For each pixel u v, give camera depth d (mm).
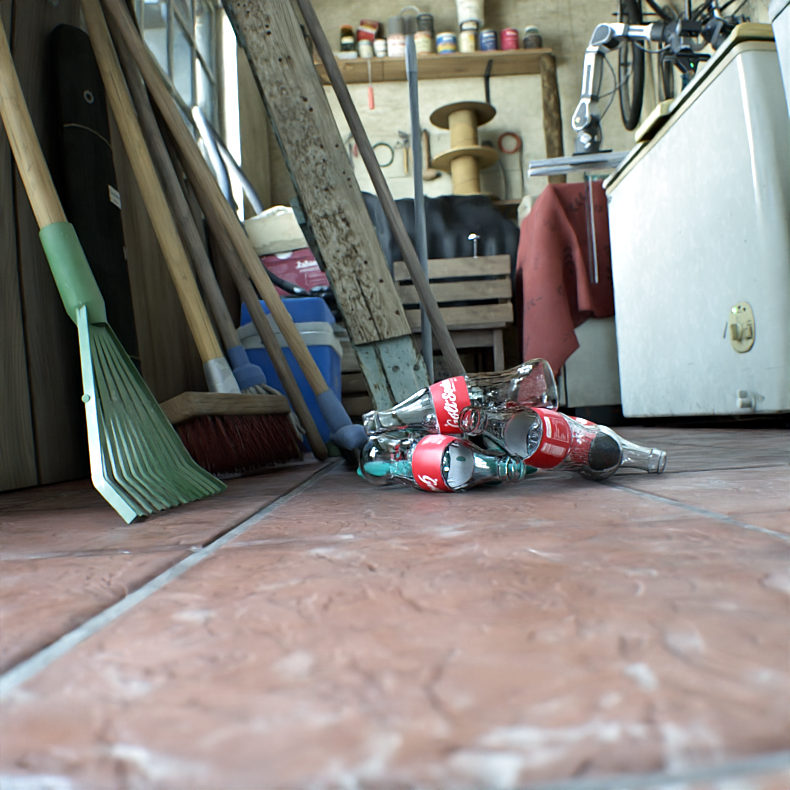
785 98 1539
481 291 3035
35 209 675
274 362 1363
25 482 1042
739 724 140
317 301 1969
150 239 1913
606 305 2758
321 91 1414
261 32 1419
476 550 349
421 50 4027
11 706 171
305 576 313
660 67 3851
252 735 152
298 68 1416
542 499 543
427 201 3459
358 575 308
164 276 1995
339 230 1402
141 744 149
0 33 689
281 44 1418
